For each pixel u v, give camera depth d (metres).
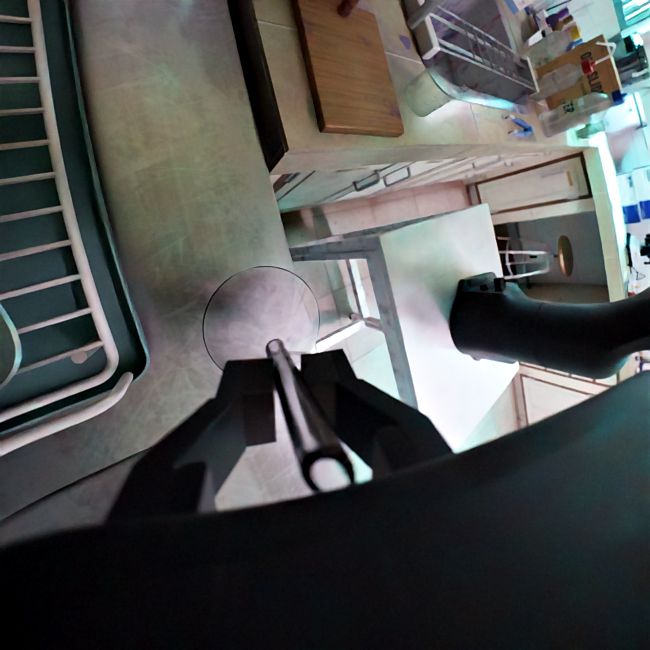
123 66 0.161
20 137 0.125
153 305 0.158
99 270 0.143
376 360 1.300
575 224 1.861
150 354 0.154
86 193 0.143
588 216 1.775
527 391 1.988
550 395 1.825
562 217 1.928
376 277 0.411
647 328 0.235
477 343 0.415
